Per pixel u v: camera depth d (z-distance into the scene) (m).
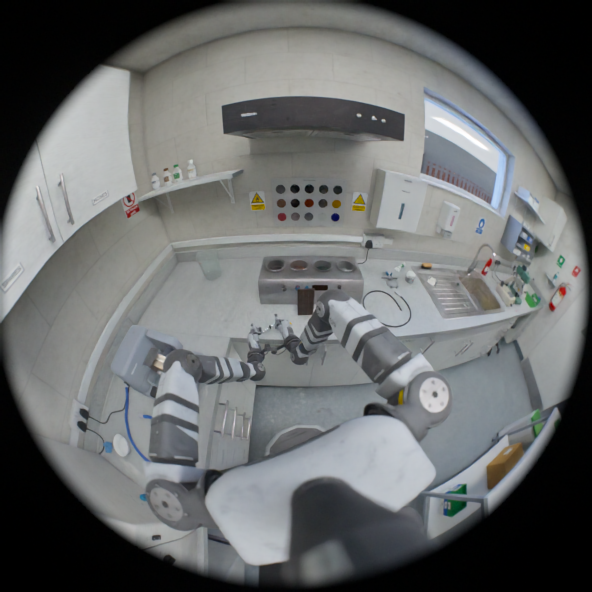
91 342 0.471
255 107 0.358
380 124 0.371
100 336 0.536
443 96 0.309
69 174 0.129
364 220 1.031
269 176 0.874
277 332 0.800
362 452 0.141
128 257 0.757
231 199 0.958
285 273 0.880
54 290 0.259
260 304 0.926
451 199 0.825
